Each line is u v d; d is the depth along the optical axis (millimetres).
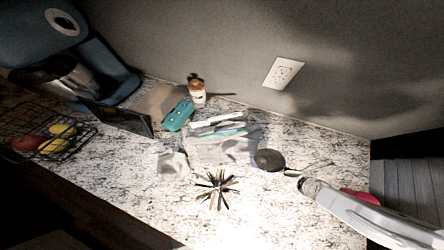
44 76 468
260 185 400
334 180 406
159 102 567
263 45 302
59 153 453
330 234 340
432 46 205
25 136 412
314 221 354
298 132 491
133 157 445
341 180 406
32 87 370
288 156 445
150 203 377
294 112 490
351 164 431
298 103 437
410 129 365
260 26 269
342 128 471
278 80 373
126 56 568
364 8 195
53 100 575
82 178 411
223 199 359
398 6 182
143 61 554
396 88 281
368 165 429
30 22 309
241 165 430
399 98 298
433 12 176
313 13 221
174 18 323
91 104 398
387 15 193
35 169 1272
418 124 341
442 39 195
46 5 317
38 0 306
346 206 148
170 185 400
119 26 418
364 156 444
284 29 258
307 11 222
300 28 247
